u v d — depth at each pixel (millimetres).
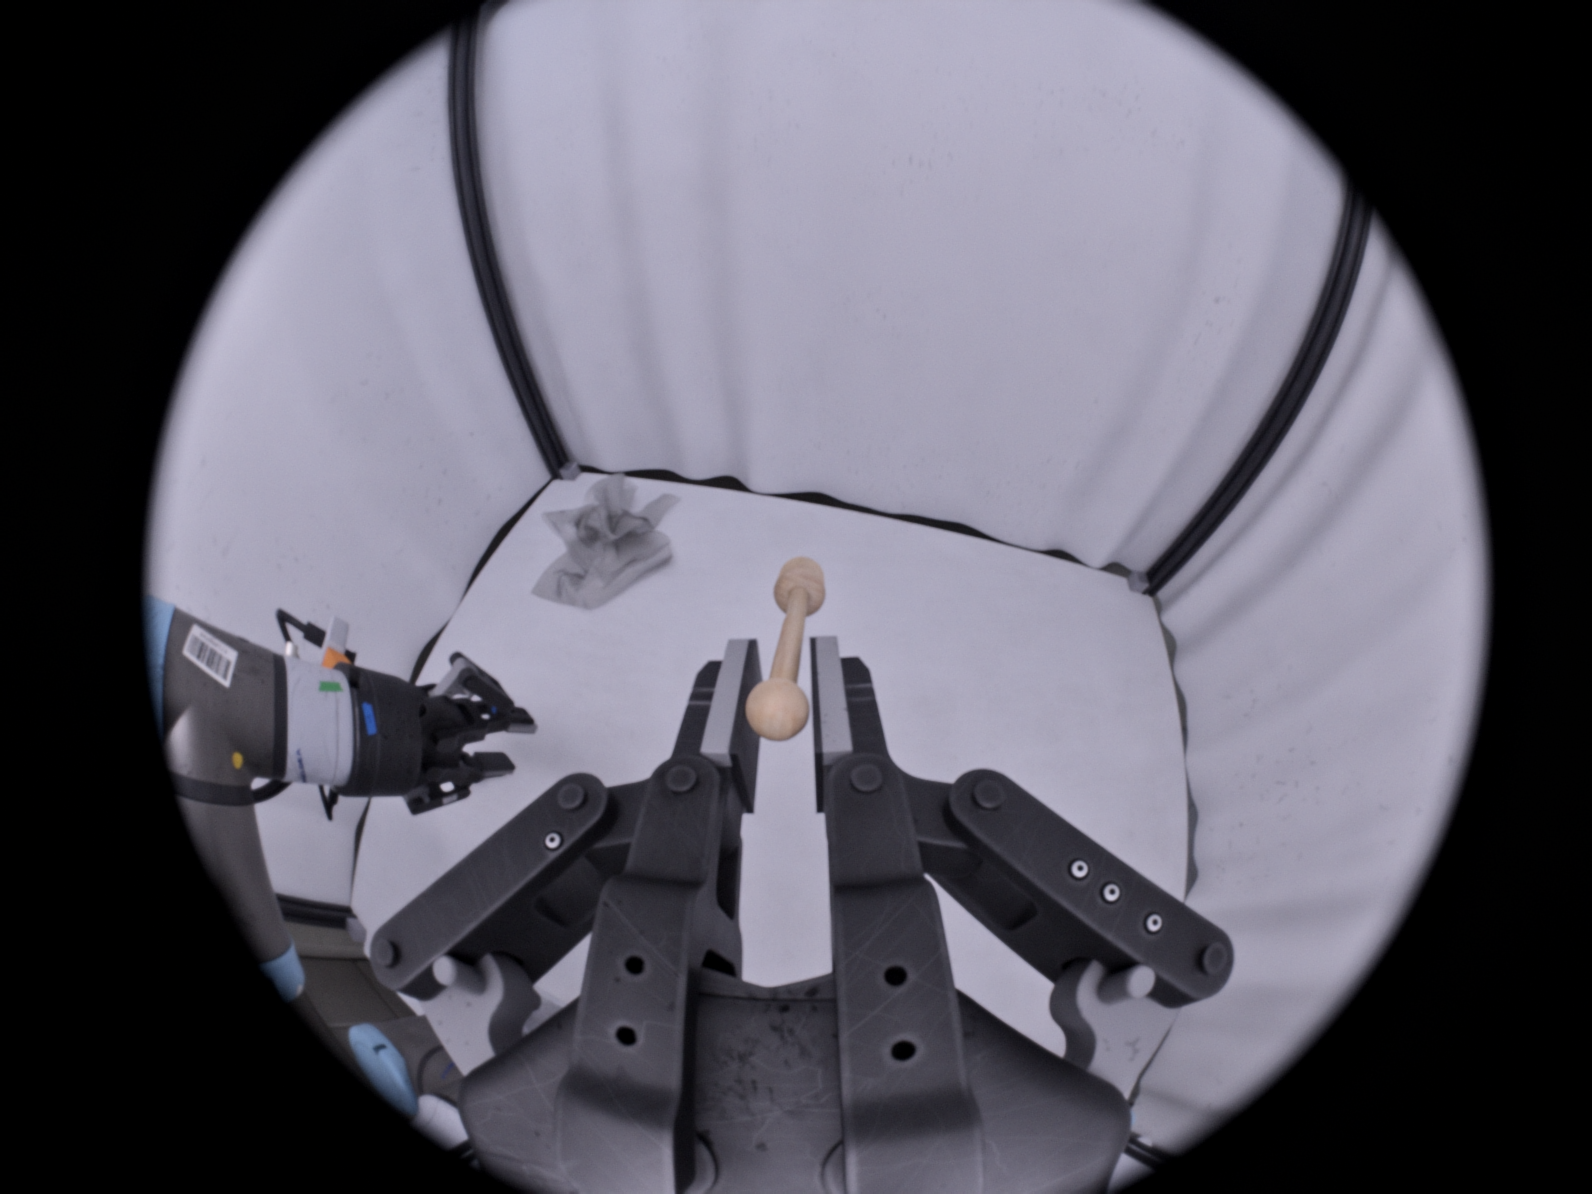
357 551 252
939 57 89
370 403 216
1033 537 531
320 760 56
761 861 303
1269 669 241
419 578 360
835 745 62
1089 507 476
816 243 299
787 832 322
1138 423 349
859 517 570
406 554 330
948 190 217
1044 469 439
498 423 462
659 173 228
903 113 156
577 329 402
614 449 588
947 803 51
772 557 518
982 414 422
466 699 189
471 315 318
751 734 76
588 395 496
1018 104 114
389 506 288
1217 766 279
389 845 210
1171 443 333
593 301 371
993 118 137
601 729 367
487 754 216
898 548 537
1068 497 459
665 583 486
